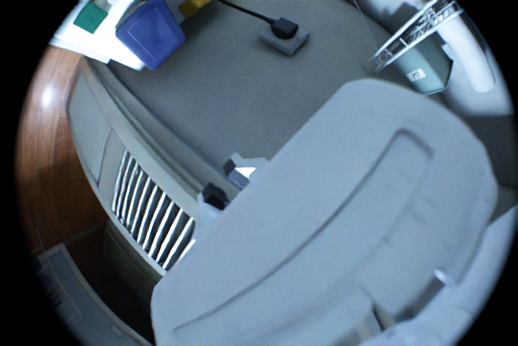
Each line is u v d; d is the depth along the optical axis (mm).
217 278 51
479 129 205
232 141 440
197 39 394
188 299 52
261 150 438
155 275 1480
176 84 424
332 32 362
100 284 1508
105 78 384
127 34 137
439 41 159
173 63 413
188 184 375
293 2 347
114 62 417
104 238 1434
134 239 379
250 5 360
